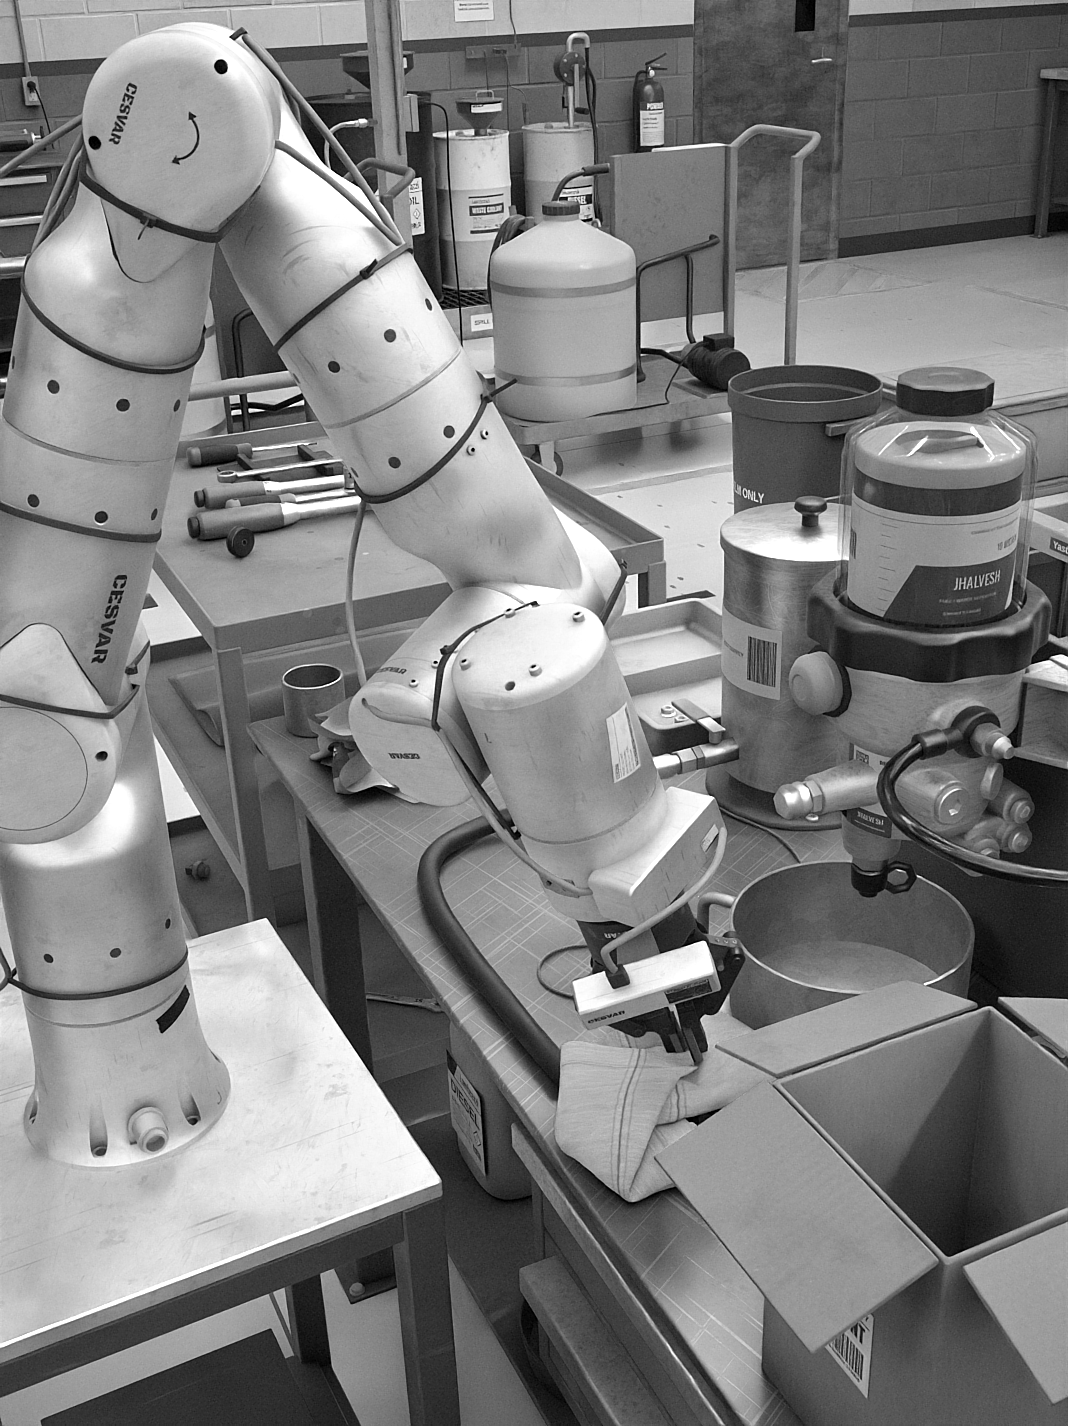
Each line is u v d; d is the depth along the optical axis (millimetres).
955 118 8689
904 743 1093
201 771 2301
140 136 836
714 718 1664
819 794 1112
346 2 7090
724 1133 833
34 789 992
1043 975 1226
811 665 1105
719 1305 995
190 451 2503
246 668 2592
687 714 1560
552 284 4909
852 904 1328
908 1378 790
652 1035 1179
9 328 6747
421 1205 1167
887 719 1091
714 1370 949
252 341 4942
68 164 924
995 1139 932
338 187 924
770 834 1519
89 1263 1102
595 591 1081
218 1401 1525
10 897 1121
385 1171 1176
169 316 901
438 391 985
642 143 7804
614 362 5072
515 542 1039
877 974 1301
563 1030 1254
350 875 1488
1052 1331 715
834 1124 888
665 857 984
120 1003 1149
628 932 964
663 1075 1116
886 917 1321
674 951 1001
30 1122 1224
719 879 1449
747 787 1564
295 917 2540
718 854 991
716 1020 1184
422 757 1006
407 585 2014
